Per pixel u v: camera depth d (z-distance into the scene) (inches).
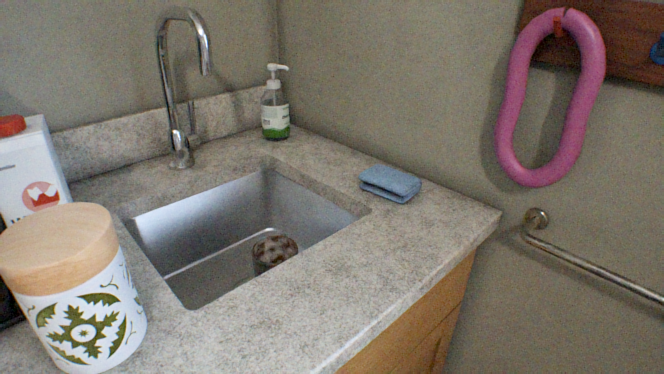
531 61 19.73
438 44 23.46
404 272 18.78
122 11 25.09
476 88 22.63
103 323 12.64
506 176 23.12
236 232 31.50
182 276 28.19
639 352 20.09
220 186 28.96
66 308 11.50
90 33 24.17
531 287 24.29
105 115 26.90
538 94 20.06
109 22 24.77
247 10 31.91
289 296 17.22
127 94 27.51
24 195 15.31
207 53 19.95
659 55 13.71
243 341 14.94
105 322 12.70
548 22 16.65
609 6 15.65
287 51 34.62
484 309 27.84
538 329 24.87
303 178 28.54
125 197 24.60
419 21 23.85
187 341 14.81
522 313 25.45
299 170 28.57
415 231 21.87
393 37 25.73
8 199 14.95
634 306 19.64
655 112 16.24
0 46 20.68
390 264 19.30
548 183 19.38
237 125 34.77
